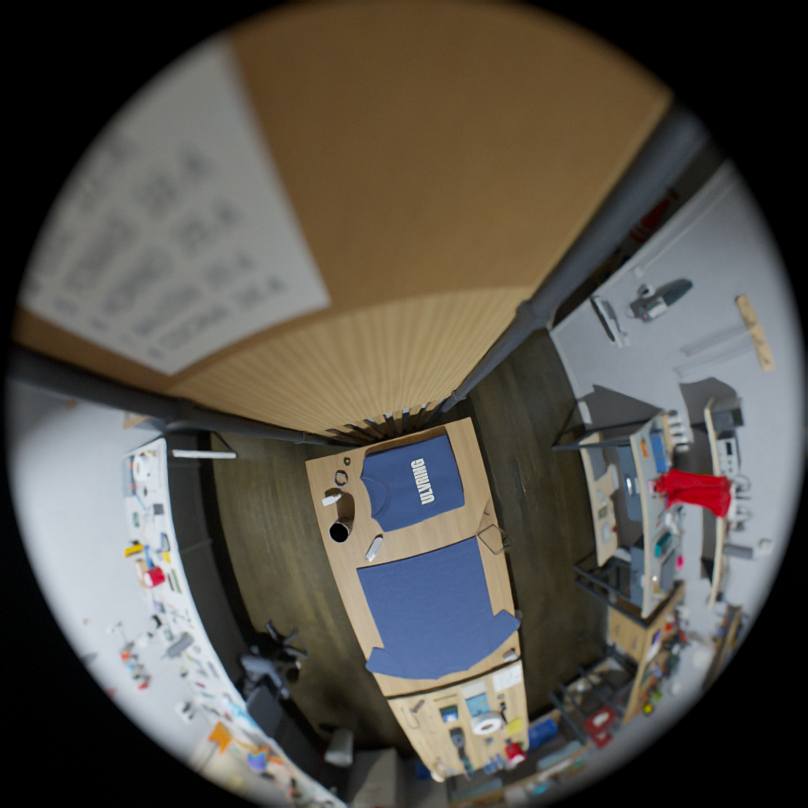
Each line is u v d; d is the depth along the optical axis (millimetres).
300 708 782
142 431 840
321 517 648
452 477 663
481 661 500
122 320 59
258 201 58
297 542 1269
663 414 729
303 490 1365
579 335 1377
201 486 1312
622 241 1479
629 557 975
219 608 956
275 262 95
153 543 549
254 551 1222
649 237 1093
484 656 504
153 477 641
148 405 130
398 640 532
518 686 440
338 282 131
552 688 838
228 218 58
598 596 877
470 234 114
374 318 193
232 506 1297
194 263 67
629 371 981
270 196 59
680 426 608
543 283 179
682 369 582
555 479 1410
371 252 114
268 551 1233
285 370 230
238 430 301
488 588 592
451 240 117
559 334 1609
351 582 594
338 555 617
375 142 51
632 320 856
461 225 106
